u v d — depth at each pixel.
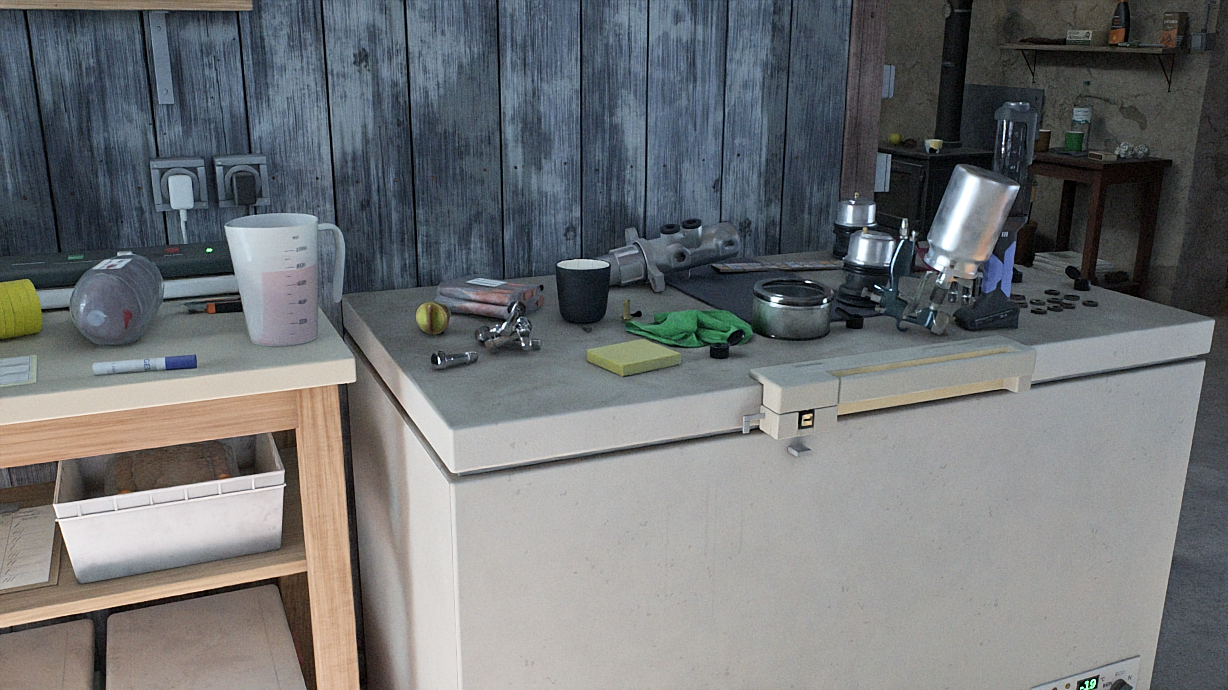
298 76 1.875
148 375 1.349
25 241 1.776
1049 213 5.584
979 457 1.659
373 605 1.969
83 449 1.367
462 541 1.343
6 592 1.473
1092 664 1.905
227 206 1.841
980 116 5.926
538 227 2.127
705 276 2.038
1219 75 4.715
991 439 1.659
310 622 2.096
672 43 2.134
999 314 1.704
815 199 2.366
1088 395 1.718
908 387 1.499
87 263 1.650
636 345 1.562
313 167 1.926
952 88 5.616
